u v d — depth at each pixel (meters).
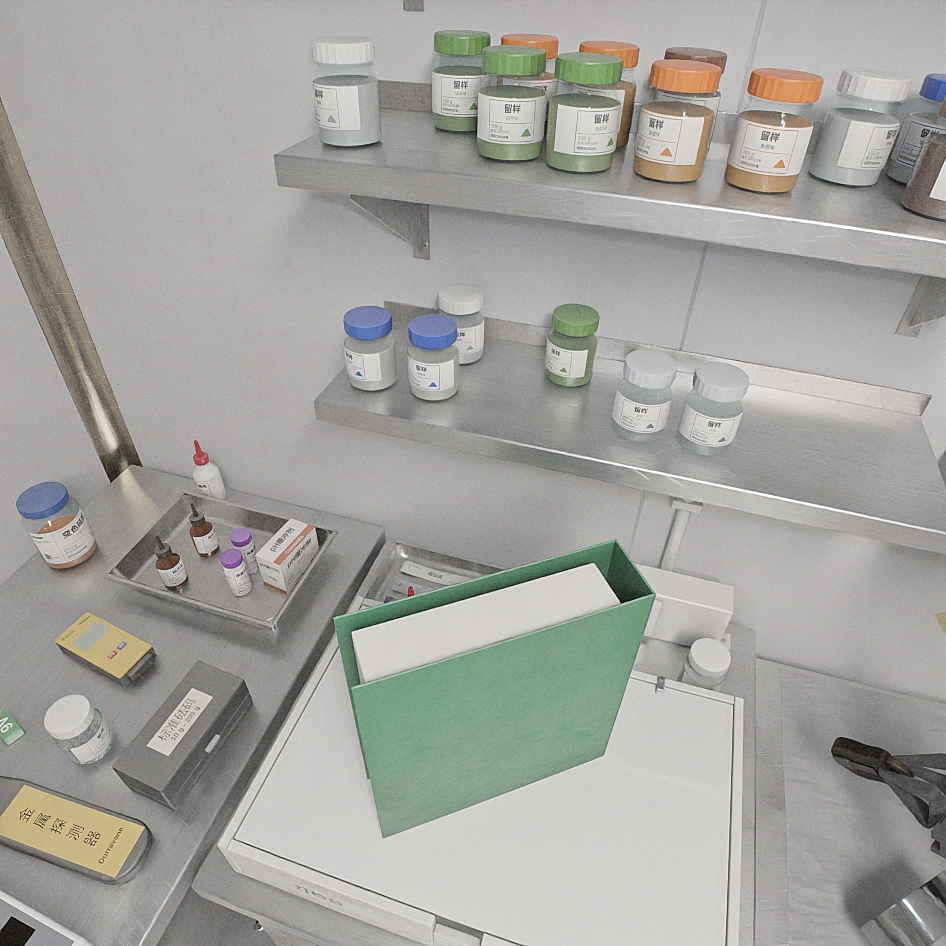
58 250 1.049
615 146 0.573
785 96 0.496
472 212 0.808
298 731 0.810
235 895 0.745
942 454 0.819
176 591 1.077
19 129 0.924
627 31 0.641
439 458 1.087
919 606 0.981
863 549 0.947
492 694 0.596
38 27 0.816
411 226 0.804
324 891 0.687
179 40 0.777
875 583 0.979
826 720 1.006
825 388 0.808
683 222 0.532
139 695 0.936
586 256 0.800
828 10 0.582
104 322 1.122
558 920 0.659
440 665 0.534
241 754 0.875
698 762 0.791
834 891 0.820
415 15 0.688
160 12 0.761
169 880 0.754
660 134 0.533
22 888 0.738
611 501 1.035
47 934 0.660
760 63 0.625
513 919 0.659
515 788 0.758
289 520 1.105
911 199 0.520
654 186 0.552
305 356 1.035
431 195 0.581
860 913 0.801
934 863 0.845
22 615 1.034
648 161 0.552
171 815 0.810
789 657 1.137
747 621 1.112
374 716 0.547
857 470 0.708
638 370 0.684
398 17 0.693
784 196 0.544
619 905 0.671
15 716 0.902
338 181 0.598
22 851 0.754
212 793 0.834
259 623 0.986
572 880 0.688
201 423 1.213
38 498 1.048
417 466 1.114
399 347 0.883
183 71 0.800
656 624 1.012
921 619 0.996
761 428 0.763
